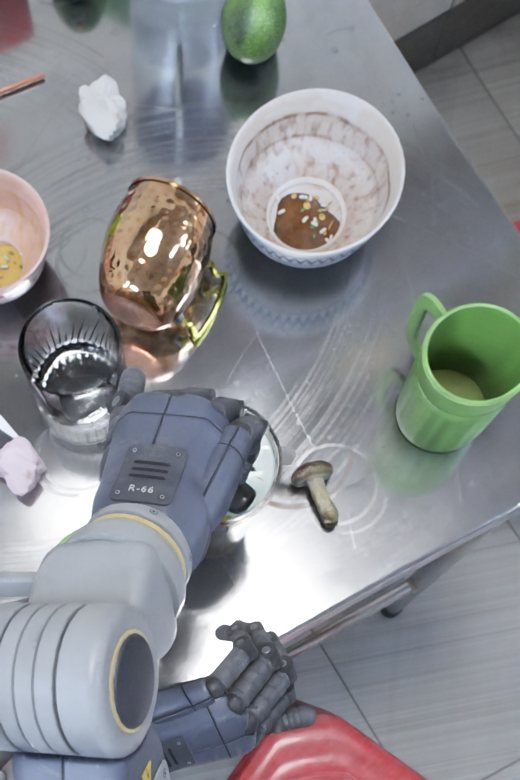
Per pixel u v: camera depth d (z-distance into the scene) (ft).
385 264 2.601
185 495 1.422
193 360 2.554
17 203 2.534
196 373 2.546
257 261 2.612
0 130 2.709
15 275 2.586
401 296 2.580
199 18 2.768
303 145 2.591
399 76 2.717
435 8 5.170
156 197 2.320
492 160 5.437
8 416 2.528
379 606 4.210
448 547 2.437
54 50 2.757
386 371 2.535
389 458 2.484
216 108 2.710
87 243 2.633
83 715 1.067
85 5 2.784
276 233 2.598
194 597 2.411
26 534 2.456
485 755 4.733
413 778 3.270
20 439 2.426
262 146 2.550
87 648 1.069
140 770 1.225
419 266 2.597
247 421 1.551
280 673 1.939
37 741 1.125
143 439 1.490
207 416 1.500
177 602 1.322
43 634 1.103
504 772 4.712
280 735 3.309
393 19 5.055
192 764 1.929
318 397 2.524
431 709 4.787
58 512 2.467
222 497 1.460
